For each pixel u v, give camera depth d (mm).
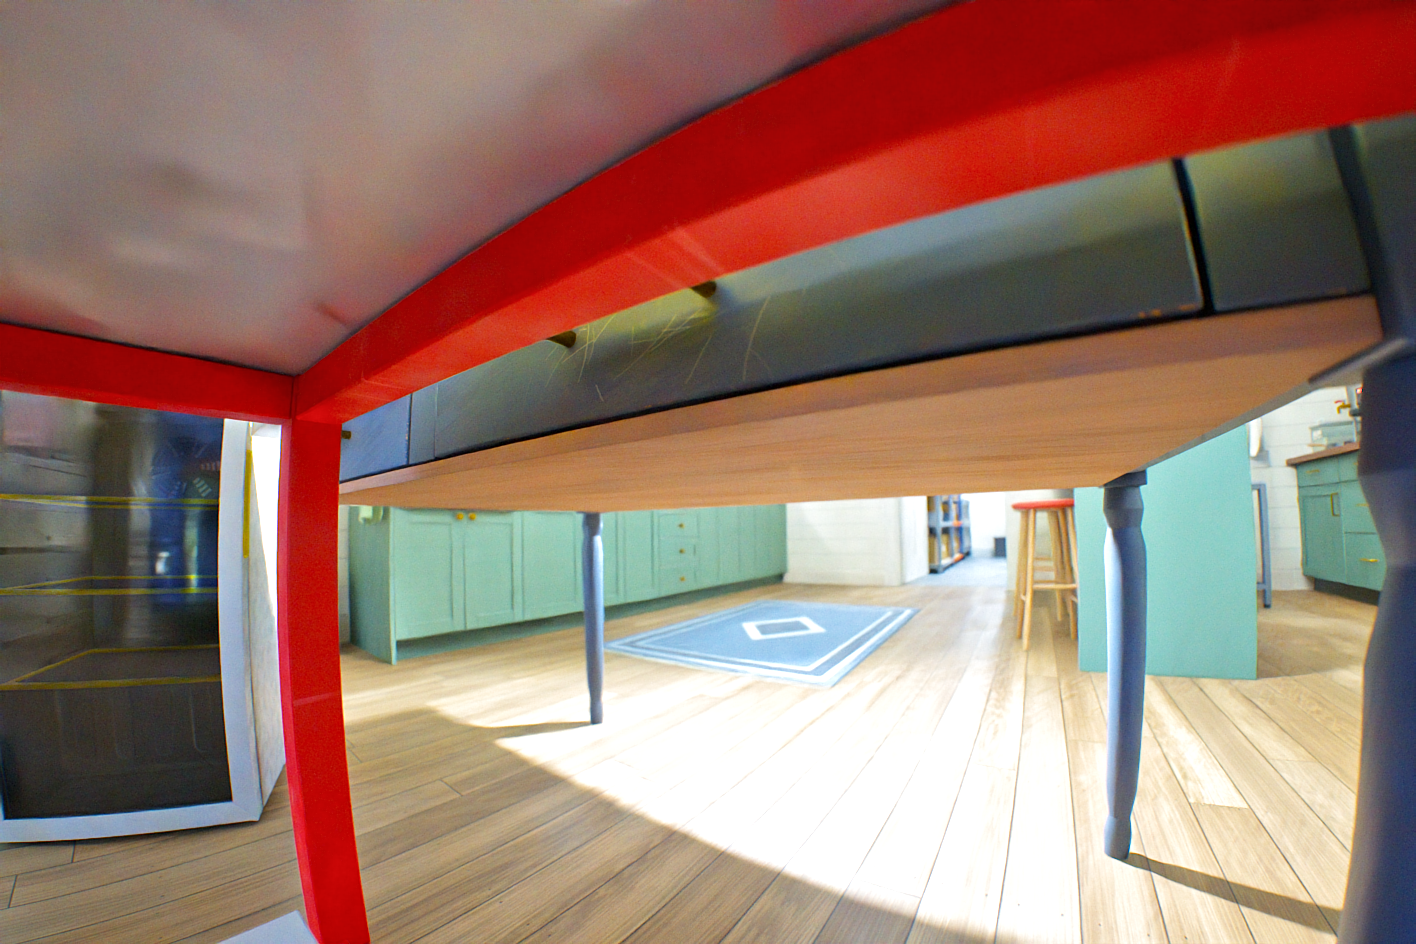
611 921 609
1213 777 814
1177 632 1422
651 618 3045
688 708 1485
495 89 120
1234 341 127
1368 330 105
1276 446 2721
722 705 1507
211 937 472
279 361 309
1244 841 616
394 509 1935
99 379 233
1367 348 111
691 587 3591
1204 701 1186
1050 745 1070
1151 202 138
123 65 87
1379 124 95
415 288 229
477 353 229
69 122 96
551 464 361
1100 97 82
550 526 2613
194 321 233
